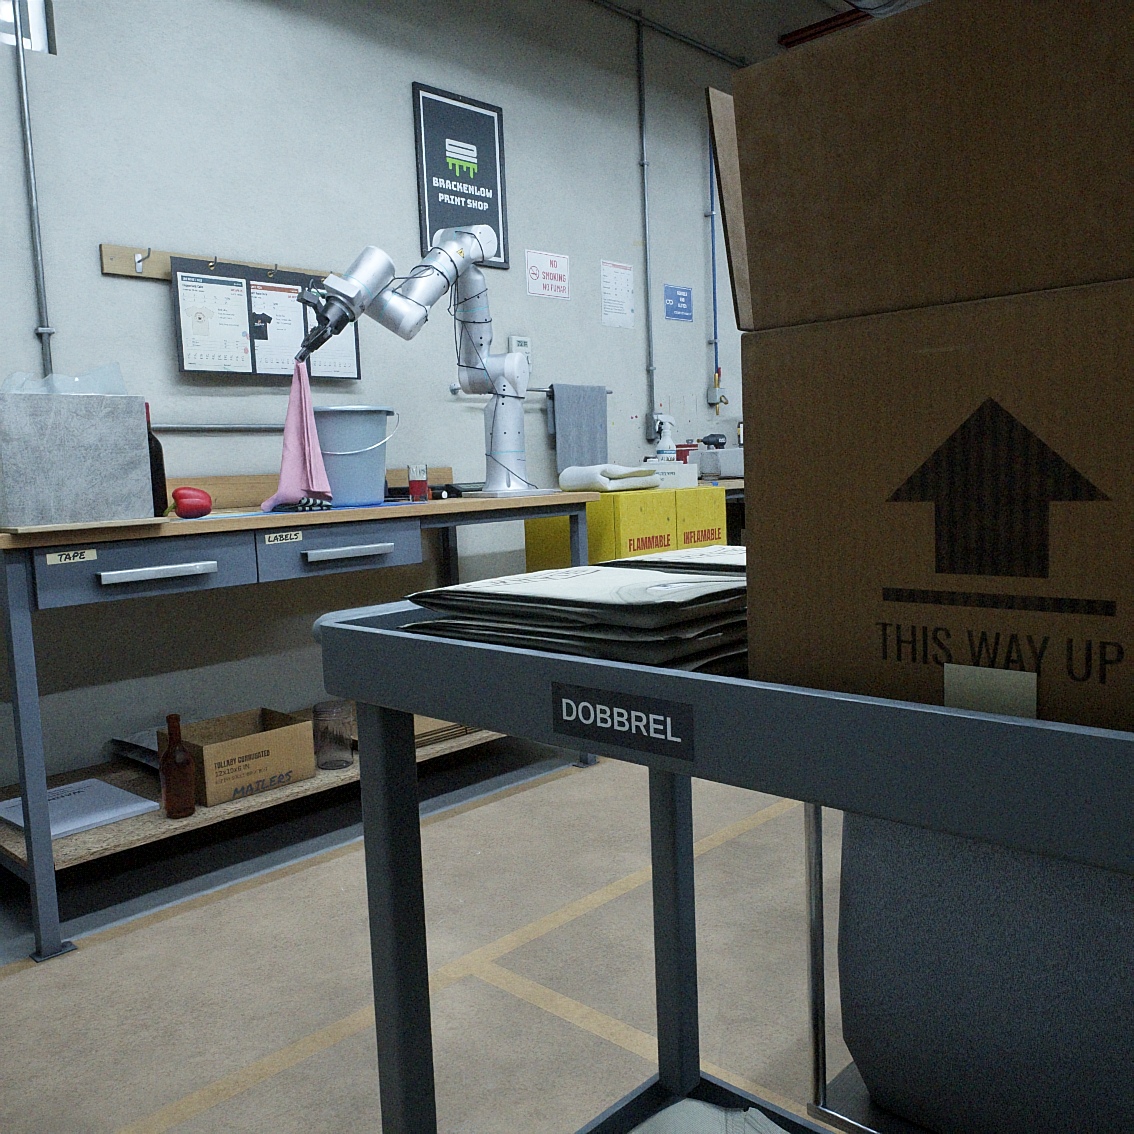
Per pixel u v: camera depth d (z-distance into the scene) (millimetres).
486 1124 1542
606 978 1964
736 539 5069
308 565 2540
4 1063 1759
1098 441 489
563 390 4088
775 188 588
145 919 2313
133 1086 1676
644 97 4483
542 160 4082
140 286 2940
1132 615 486
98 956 2143
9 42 2714
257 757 2552
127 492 2214
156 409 2988
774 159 585
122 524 2144
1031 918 1137
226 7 3096
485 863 2560
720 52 4872
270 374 3189
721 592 814
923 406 547
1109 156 470
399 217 3588
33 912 2145
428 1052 945
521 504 3035
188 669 3090
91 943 2204
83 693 2869
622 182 4435
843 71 546
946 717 507
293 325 3240
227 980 2017
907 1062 1260
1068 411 497
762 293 609
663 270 4662
